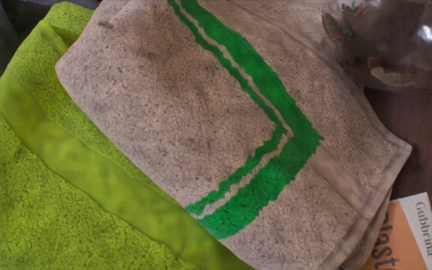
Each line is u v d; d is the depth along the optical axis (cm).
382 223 36.4
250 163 33.4
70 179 32.1
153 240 32.1
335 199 35.4
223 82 35.3
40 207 31.0
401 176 40.5
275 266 32.7
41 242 30.1
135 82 31.7
